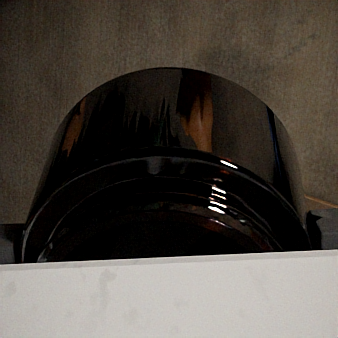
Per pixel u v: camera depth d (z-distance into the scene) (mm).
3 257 151
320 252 116
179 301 101
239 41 352
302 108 346
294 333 92
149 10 369
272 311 98
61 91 403
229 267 111
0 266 117
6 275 111
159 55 372
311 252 116
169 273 110
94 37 386
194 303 101
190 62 366
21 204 434
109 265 113
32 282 109
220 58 358
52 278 110
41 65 405
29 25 403
